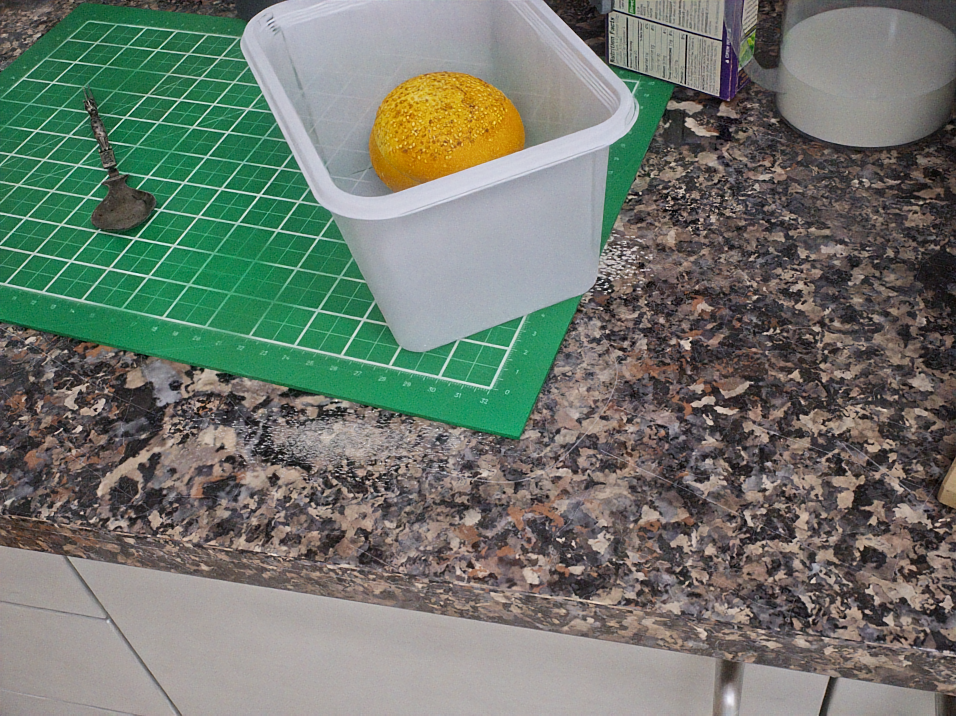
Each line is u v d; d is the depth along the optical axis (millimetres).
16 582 611
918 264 504
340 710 642
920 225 522
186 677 660
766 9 675
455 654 549
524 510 431
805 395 456
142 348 517
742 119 598
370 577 424
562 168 440
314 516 440
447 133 504
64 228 591
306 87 553
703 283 510
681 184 564
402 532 430
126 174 615
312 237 562
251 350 508
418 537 428
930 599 385
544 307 506
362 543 429
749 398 459
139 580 570
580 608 404
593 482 437
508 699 575
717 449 442
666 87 622
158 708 714
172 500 454
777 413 451
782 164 566
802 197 546
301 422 477
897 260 507
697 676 506
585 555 414
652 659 504
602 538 418
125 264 563
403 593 427
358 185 586
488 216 444
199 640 612
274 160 614
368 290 528
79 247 577
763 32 657
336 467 457
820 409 450
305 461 461
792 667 400
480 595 414
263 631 582
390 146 516
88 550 465
